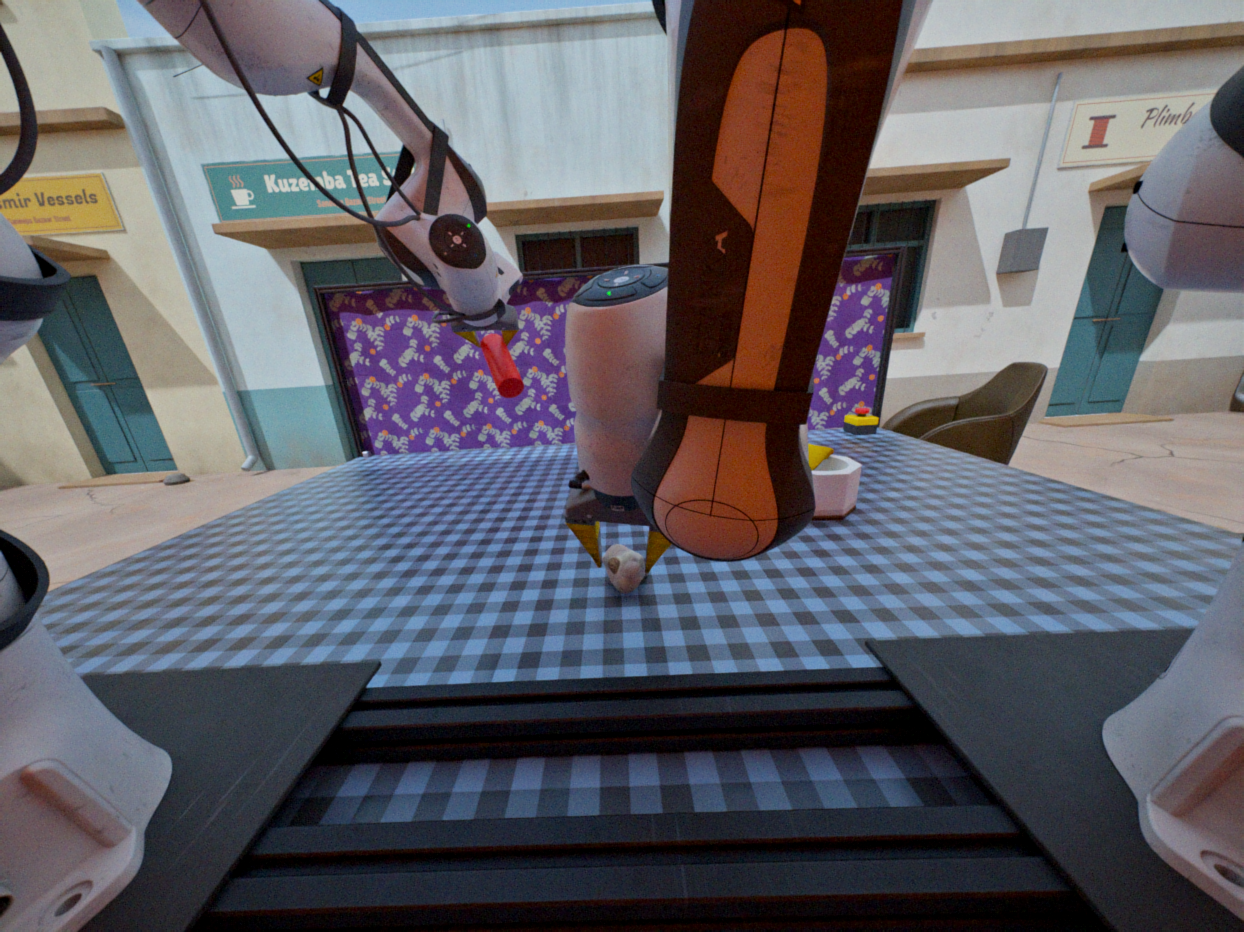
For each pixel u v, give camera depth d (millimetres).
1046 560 526
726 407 155
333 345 1237
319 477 1139
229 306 3768
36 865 202
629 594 510
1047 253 3680
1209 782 196
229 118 3322
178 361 3919
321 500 943
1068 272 3731
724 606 475
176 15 317
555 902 202
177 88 3260
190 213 3531
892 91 111
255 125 3338
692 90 113
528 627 461
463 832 233
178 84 3252
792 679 322
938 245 3652
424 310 1229
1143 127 3380
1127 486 2506
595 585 534
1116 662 313
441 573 588
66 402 4124
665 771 296
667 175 3466
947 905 197
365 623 487
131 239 3591
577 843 225
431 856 227
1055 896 194
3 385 3979
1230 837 194
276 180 3448
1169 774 210
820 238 121
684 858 220
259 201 3495
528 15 3093
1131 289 3881
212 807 251
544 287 1204
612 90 3280
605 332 236
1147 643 329
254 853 230
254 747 288
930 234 3678
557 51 3201
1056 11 3152
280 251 3628
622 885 206
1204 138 173
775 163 114
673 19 120
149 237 3587
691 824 230
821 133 108
